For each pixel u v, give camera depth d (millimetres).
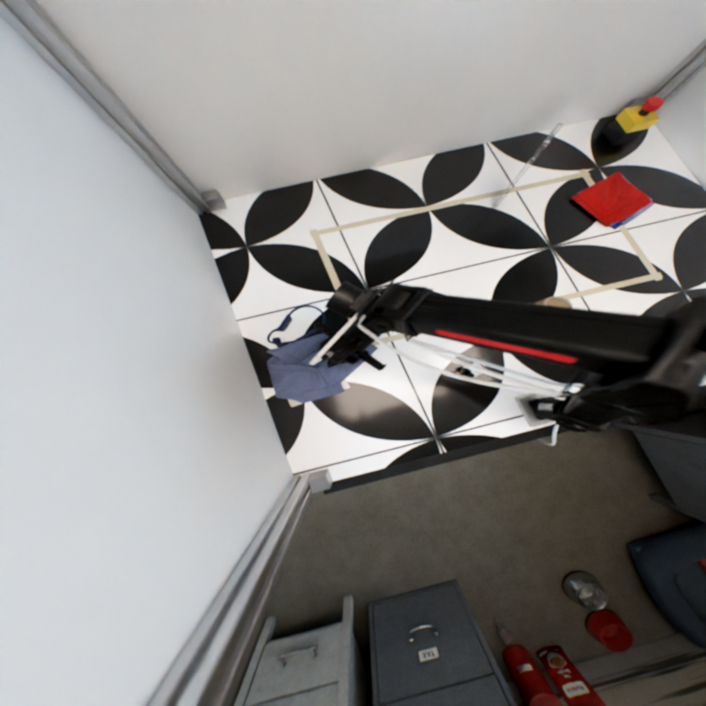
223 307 504
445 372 288
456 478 1194
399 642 919
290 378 502
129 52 326
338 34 357
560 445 1215
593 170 599
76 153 285
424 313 243
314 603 1111
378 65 405
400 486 1189
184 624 188
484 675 771
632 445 1213
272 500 379
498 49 424
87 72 316
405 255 566
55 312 192
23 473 140
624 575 1122
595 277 554
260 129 458
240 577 241
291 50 362
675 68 537
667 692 932
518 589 1115
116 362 224
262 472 385
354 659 926
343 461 493
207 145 463
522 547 1143
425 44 393
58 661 125
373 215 583
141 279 302
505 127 583
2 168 198
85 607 141
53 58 298
